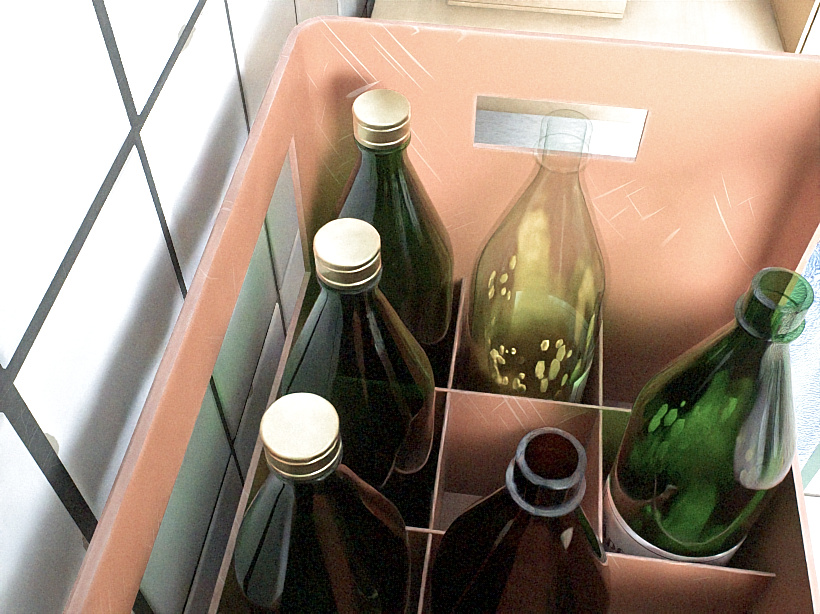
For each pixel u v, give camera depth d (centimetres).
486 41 47.3
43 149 28.4
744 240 55.9
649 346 65.3
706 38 74.4
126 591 30.7
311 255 56.0
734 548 50.1
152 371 40.0
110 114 32.9
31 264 28.4
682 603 52.8
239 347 53.8
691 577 49.9
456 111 51.1
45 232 29.0
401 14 76.4
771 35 74.7
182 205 41.4
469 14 76.5
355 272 39.1
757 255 56.3
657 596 52.5
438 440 60.8
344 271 39.0
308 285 56.1
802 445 92.1
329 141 53.9
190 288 35.8
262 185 42.7
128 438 38.0
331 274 39.3
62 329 31.0
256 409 59.6
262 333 59.0
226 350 51.1
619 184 53.7
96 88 31.5
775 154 50.4
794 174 51.0
